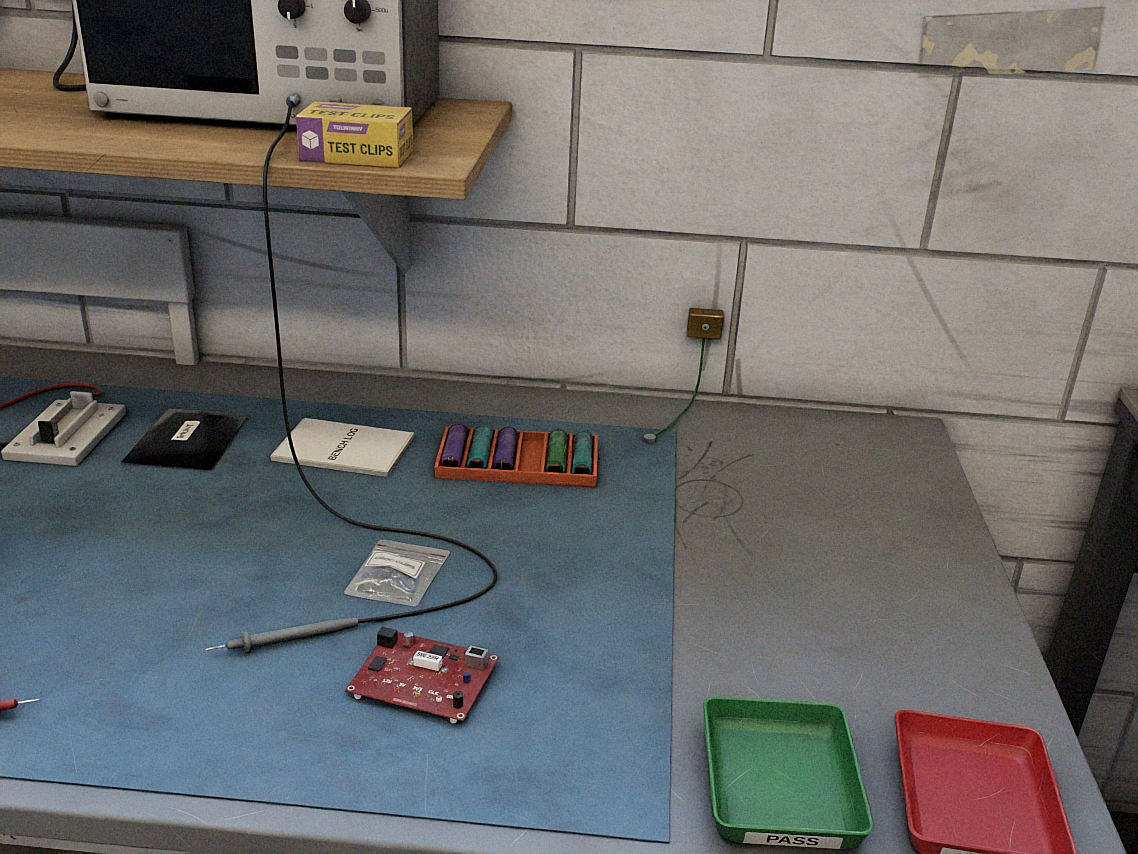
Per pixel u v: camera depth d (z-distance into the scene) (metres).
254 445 1.244
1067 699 1.479
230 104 1.085
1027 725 0.911
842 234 1.292
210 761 0.837
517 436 1.254
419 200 1.317
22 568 1.032
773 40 1.201
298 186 1.007
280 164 1.002
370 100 1.071
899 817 0.821
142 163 1.010
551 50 1.227
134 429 1.263
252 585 1.024
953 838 0.801
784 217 1.288
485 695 0.911
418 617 0.994
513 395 1.380
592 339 1.380
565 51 1.226
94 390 1.341
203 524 1.106
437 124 1.150
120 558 1.052
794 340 1.358
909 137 1.235
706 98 1.234
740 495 1.200
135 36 1.062
